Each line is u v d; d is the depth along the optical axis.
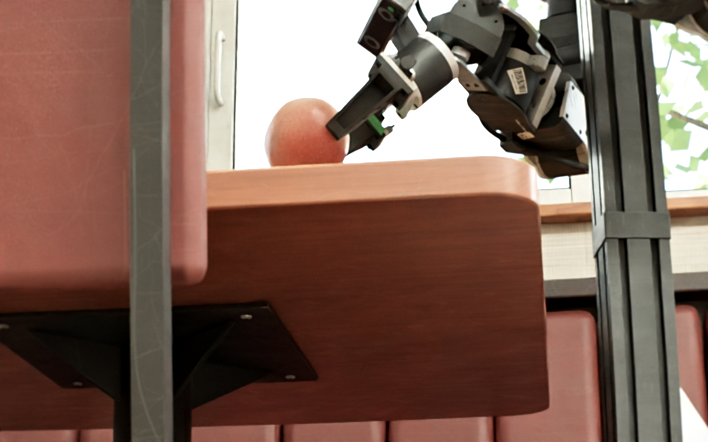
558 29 1.653
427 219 1.151
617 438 1.337
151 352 0.808
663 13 1.305
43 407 1.759
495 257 1.238
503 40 1.539
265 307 1.351
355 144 1.505
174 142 0.853
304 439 2.217
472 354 1.533
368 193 1.114
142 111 0.829
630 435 1.348
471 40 1.478
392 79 1.386
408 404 1.746
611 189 1.413
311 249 1.216
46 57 0.868
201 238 0.849
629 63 1.455
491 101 1.526
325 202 1.117
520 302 1.361
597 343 2.242
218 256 1.231
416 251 1.222
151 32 0.835
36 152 0.860
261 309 1.356
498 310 1.384
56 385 1.654
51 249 0.851
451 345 1.499
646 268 1.389
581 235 2.374
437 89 1.470
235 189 1.129
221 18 2.641
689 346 2.195
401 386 1.661
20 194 0.858
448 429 2.193
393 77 1.387
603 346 1.415
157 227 0.818
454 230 1.175
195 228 0.847
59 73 0.866
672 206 2.332
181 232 0.845
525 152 1.597
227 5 2.648
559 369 2.208
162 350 0.808
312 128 1.404
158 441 0.801
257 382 1.617
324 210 1.130
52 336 1.431
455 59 1.480
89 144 0.858
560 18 1.654
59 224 0.853
